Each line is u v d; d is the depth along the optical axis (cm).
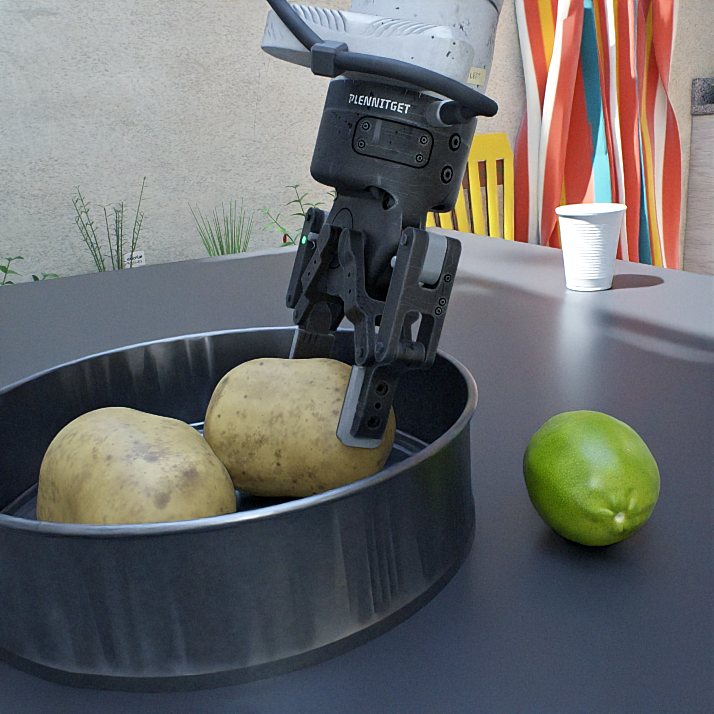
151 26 165.5
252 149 182.0
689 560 32.0
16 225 162.7
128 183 171.1
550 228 213.1
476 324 69.8
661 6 210.2
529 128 209.8
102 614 26.0
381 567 28.2
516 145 214.8
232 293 90.6
